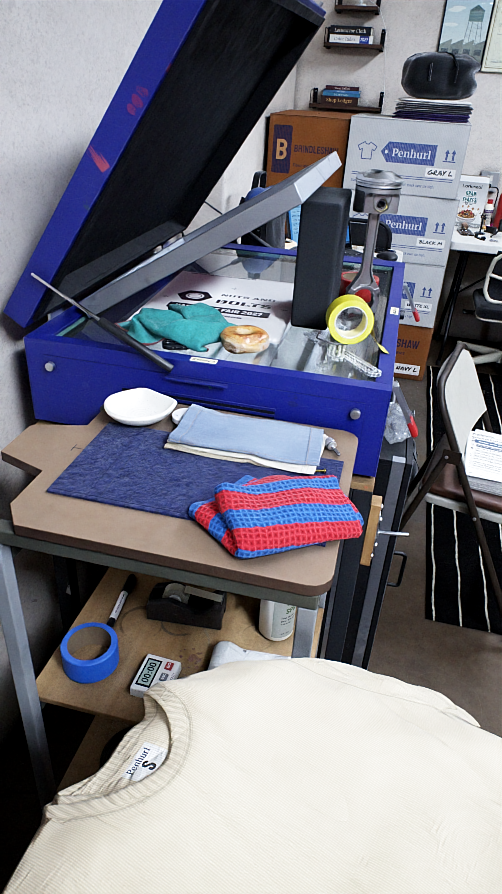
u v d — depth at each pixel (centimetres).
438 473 172.5
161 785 55.8
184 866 50.6
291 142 313.0
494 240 337.3
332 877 51.3
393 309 145.2
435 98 297.4
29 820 139.1
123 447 100.3
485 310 336.3
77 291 131.5
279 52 161.7
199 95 127.2
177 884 49.5
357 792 57.1
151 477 93.4
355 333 120.8
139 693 107.2
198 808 54.4
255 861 51.7
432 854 53.4
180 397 117.3
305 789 57.1
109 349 116.2
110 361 117.3
